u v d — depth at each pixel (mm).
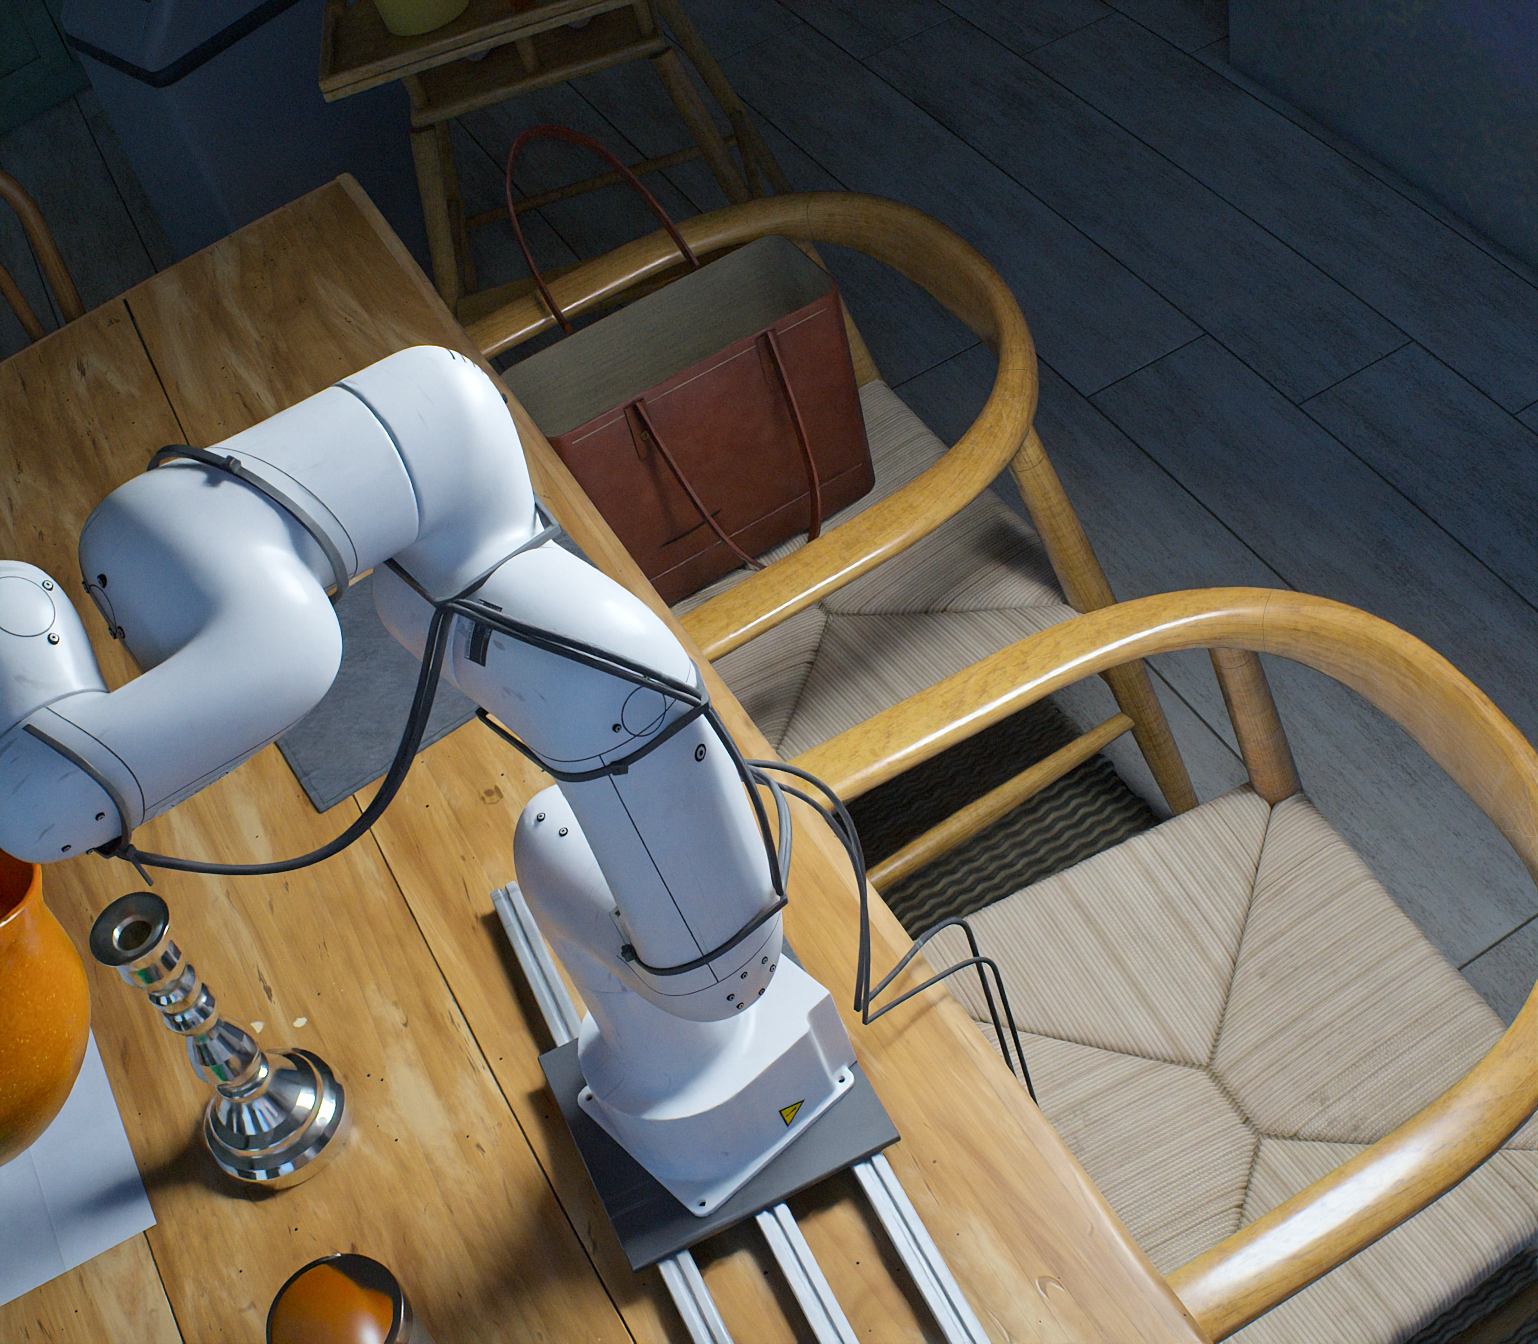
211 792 1648
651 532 2055
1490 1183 1484
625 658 906
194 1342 1302
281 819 1608
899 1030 1342
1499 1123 1249
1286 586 2553
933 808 2451
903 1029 1342
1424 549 2535
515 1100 1377
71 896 1609
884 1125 1266
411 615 970
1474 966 2126
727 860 996
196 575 843
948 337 3036
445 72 2796
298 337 2058
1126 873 1763
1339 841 1739
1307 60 3136
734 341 2130
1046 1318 1179
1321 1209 1244
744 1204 1251
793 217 2092
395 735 1636
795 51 3700
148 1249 1361
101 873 1618
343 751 1639
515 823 1545
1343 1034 1622
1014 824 2406
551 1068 1355
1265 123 3216
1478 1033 1581
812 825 1479
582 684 907
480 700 951
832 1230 1254
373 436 896
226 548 851
